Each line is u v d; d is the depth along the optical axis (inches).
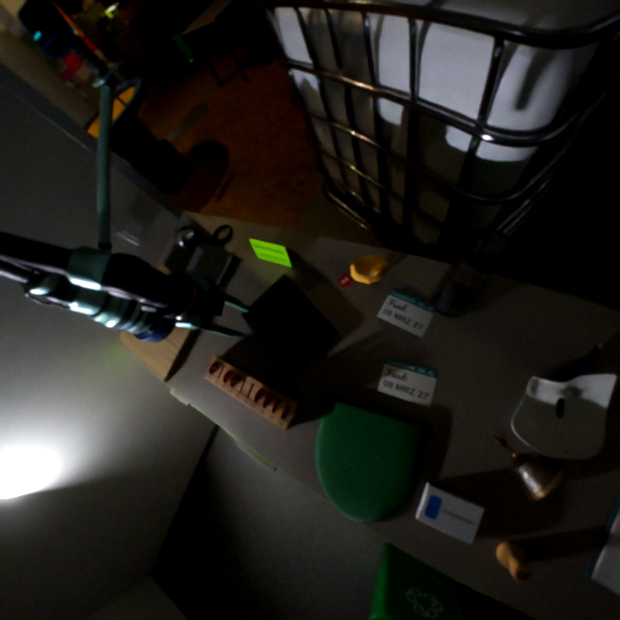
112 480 37.79
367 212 59.82
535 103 15.62
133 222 28.80
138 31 125.70
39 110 17.63
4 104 15.39
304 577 45.53
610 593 9.77
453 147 24.40
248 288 25.99
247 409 22.15
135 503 43.98
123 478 39.79
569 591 10.50
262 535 51.07
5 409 22.42
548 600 10.78
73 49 13.21
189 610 50.20
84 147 21.97
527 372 15.18
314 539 47.19
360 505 16.43
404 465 16.19
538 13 12.38
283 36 31.35
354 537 44.76
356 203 61.78
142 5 123.06
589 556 10.67
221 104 111.53
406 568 35.45
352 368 19.75
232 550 52.34
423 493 15.42
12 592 25.52
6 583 24.68
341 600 41.87
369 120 32.07
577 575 10.61
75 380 28.66
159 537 54.06
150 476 45.67
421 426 16.53
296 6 23.63
